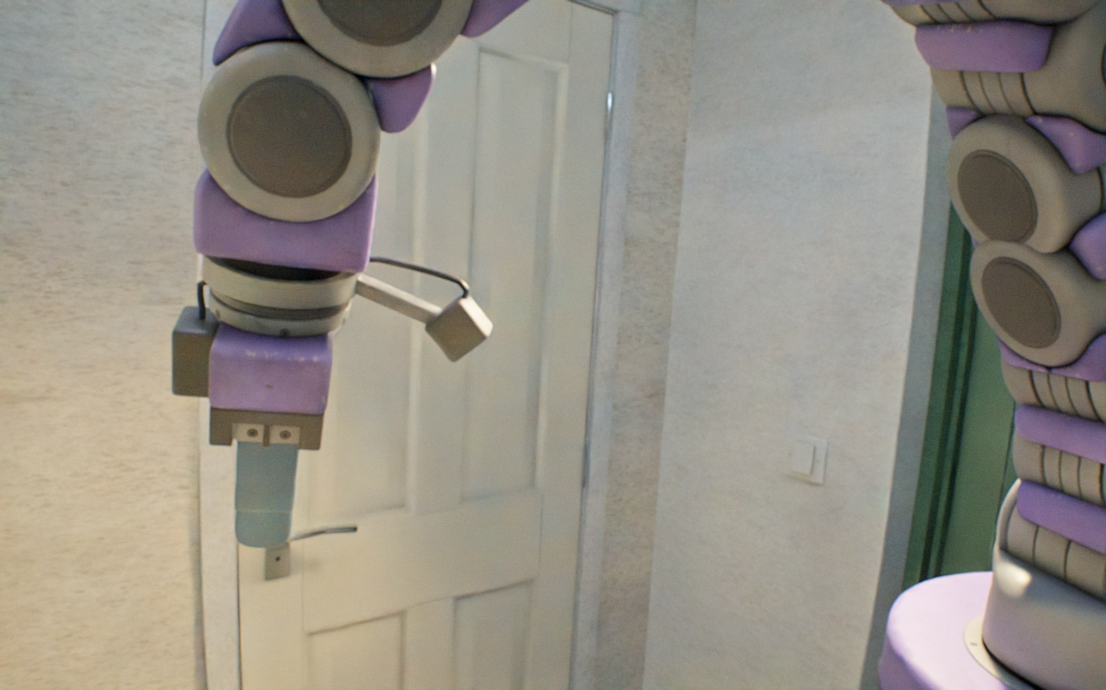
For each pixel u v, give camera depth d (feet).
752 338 4.735
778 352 4.570
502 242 4.427
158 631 3.546
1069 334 1.250
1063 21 1.024
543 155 4.525
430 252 4.143
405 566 4.330
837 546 4.255
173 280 3.390
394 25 0.839
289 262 0.987
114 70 3.111
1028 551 1.549
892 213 3.924
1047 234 1.197
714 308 4.997
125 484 3.380
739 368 4.829
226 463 3.606
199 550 3.621
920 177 3.781
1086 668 1.317
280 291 0.990
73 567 3.280
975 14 1.093
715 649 5.067
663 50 4.939
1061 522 1.417
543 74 4.461
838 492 4.244
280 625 3.927
